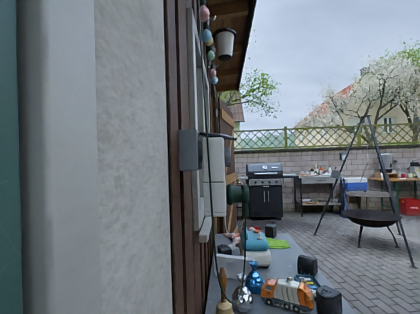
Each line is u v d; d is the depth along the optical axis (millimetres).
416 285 2251
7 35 100
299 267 950
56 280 112
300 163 5492
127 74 215
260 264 999
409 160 5300
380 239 3503
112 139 182
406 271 2524
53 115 114
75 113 131
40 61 111
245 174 5592
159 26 332
